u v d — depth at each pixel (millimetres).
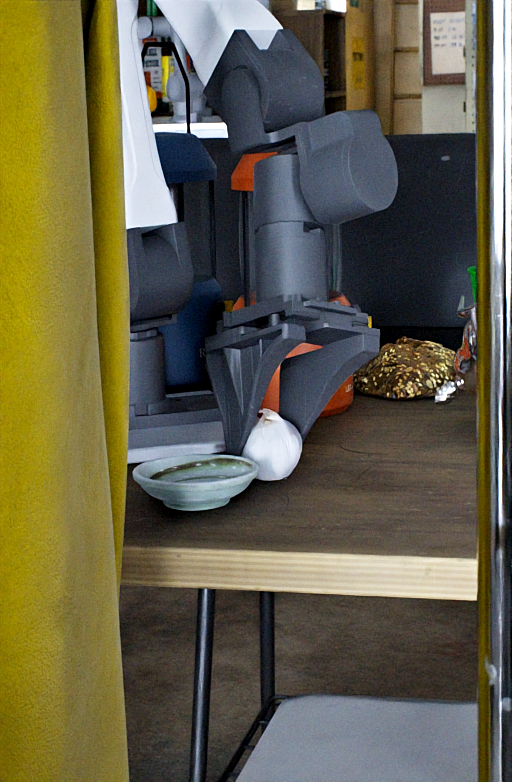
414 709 1670
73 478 966
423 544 1170
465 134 2273
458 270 2118
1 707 903
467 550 1153
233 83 1344
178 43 5757
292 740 1602
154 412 1506
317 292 1337
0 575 900
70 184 956
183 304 1511
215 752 3080
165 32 6262
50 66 927
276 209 1341
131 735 3169
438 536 1189
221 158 2274
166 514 1267
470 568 1133
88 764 1005
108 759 1041
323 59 8869
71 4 960
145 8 7498
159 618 3835
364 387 1693
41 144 918
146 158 1485
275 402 1587
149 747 3111
